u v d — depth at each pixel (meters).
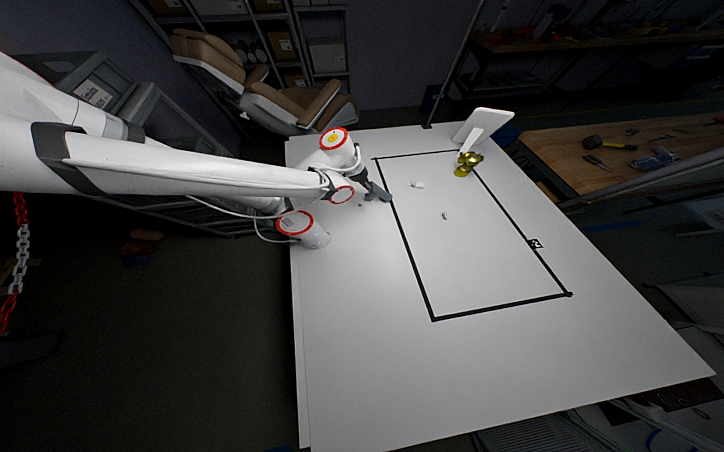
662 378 0.461
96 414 1.042
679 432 0.557
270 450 0.974
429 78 2.317
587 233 1.638
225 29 1.610
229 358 1.173
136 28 1.220
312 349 0.489
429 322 0.522
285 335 1.238
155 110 1.209
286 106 1.034
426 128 0.979
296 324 0.521
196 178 0.146
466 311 0.536
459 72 2.300
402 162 0.854
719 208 1.525
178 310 1.313
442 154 0.883
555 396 0.443
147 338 1.227
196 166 0.187
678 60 2.136
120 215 1.720
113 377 1.124
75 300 1.345
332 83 1.088
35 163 0.122
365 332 0.509
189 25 1.554
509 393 0.446
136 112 0.636
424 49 1.994
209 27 1.584
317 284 0.574
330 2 1.384
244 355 1.182
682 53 2.102
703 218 1.483
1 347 1.019
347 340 0.500
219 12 1.269
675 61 2.154
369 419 0.422
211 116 1.799
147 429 1.012
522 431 0.862
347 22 1.487
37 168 0.124
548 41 1.701
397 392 0.446
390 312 0.535
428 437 0.408
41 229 1.642
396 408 0.432
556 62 2.365
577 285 0.575
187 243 1.577
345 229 0.674
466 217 0.702
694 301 1.202
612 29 1.914
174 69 1.467
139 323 1.271
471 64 2.227
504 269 0.600
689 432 0.551
